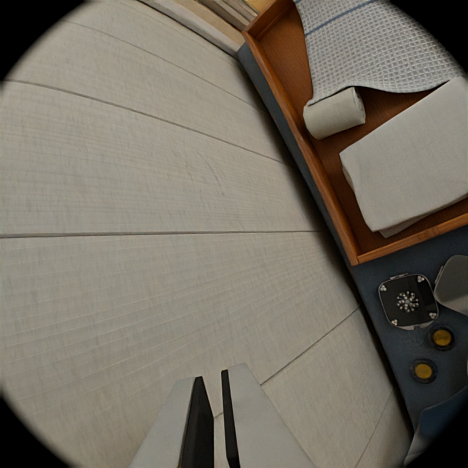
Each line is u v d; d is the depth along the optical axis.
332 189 0.374
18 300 0.112
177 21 0.428
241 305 0.215
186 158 0.257
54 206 0.145
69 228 0.146
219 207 0.257
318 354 0.259
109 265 0.154
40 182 0.145
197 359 0.165
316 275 0.333
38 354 0.108
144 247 0.177
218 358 0.177
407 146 0.286
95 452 0.103
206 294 0.195
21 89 0.158
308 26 0.390
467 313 0.266
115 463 0.106
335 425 0.226
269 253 0.281
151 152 0.225
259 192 0.330
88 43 0.231
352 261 0.330
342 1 0.342
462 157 0.246
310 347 0.257
